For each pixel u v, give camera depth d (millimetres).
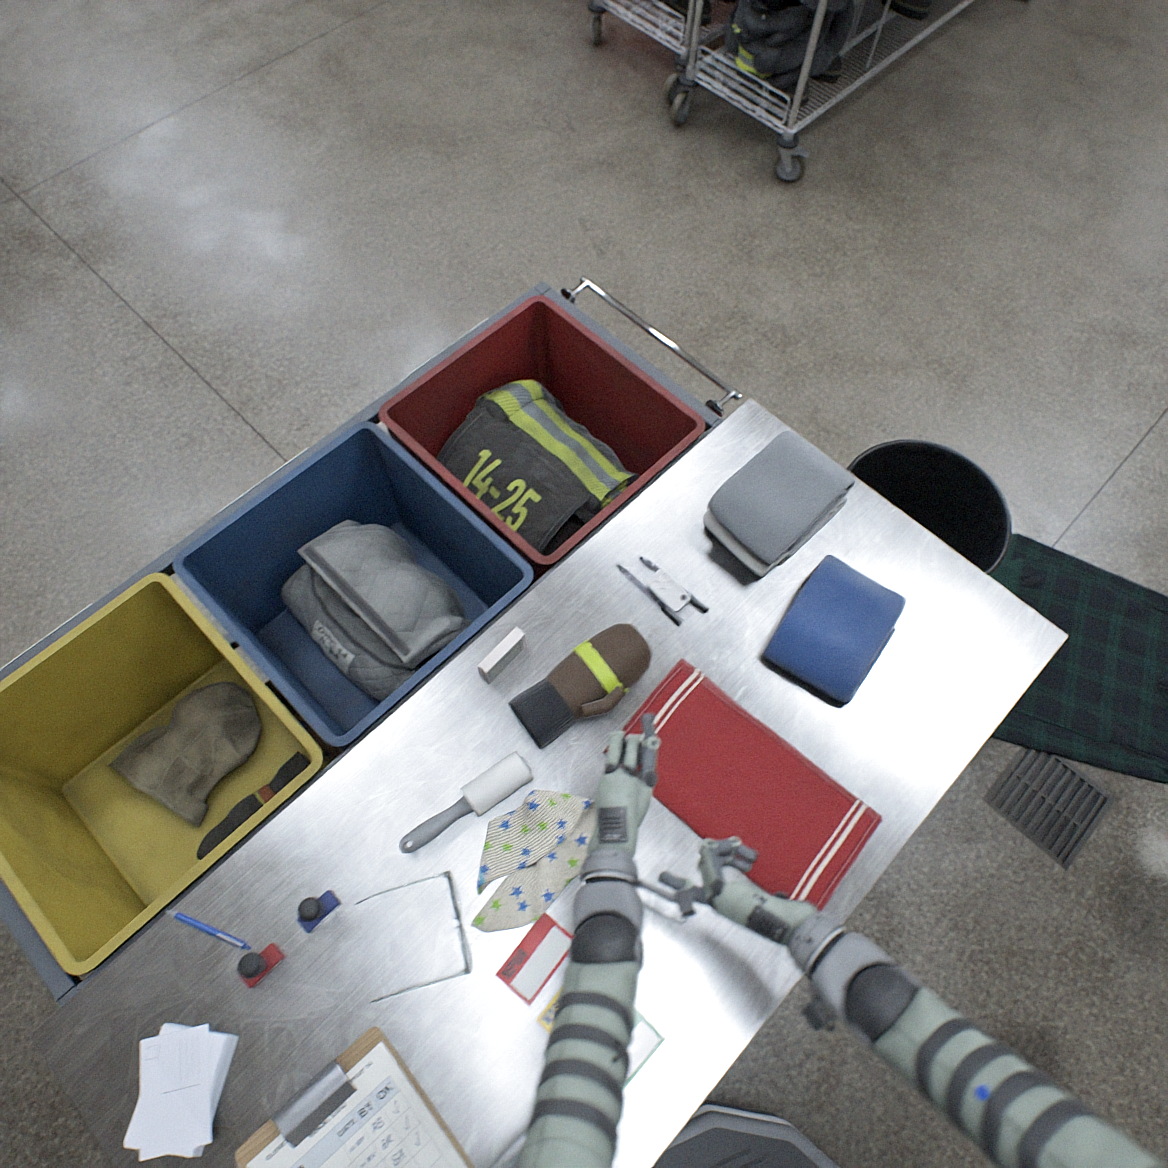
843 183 3185
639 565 1444
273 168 3157
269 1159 1059
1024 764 2218
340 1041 1121
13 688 1442
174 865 1656
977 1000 1968
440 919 1190
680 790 1267
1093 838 2137
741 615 1407
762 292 2933
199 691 1755
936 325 2883
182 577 1526
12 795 1508
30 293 2862
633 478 1817
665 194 3139
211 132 3238
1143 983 1992
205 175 3133
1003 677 1368
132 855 1662
